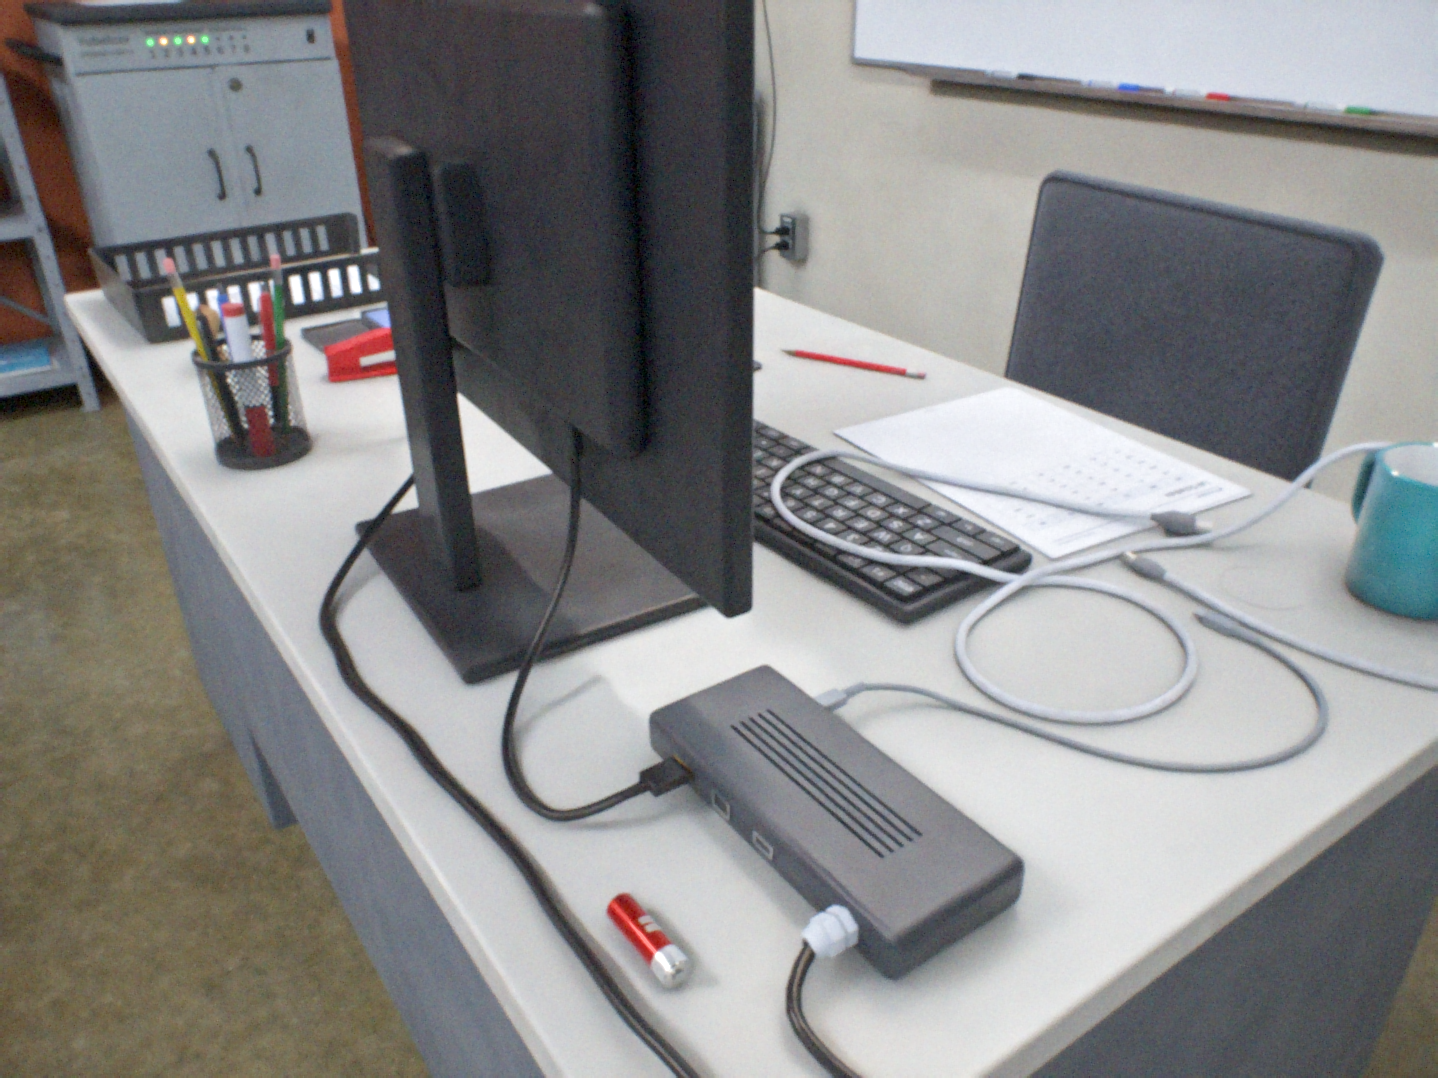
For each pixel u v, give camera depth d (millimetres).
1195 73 1929
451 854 554
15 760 1776
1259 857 545
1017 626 731
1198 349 1174
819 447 993
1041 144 2249
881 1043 456
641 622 730
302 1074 1275
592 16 478
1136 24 1993
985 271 2465
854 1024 464
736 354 498
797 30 2745
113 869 1563
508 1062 669
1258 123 1877
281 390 970
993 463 952
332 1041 1313
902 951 469
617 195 513
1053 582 774
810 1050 445
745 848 555
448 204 633
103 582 2273
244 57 2850
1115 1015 570
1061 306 1319
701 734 588
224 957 1424
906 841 516
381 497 914
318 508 898
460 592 755
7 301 3247
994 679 679
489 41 571
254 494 922
